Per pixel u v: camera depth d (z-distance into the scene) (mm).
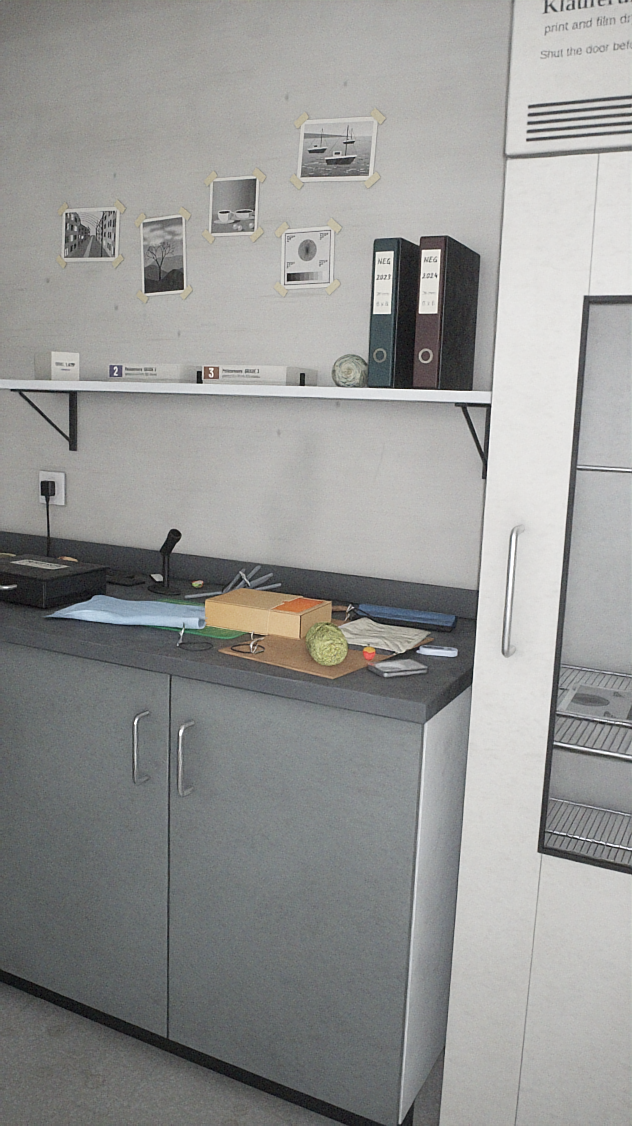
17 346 2387
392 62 1843
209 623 1751
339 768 1449
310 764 1473
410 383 1768
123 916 1701
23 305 2360
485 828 1413
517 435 1312
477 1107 1483
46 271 2312
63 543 2382
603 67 1195
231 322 2090
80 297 2274
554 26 1215
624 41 1179
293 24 1928
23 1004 1914
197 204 2090
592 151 1230
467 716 1589
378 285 1675
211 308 2109
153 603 1908
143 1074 1726
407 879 1421
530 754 1365
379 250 1666
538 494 1310
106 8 2132
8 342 2399
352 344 1964
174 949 1655
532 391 1294
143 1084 1700
